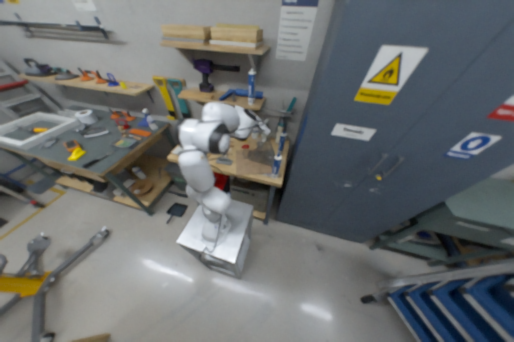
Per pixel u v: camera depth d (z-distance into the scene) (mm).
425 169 830
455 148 713
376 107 682
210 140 484
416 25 486
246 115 817
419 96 613
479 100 572
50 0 1174
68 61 1546
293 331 1201
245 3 896
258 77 1168
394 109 669
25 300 1281
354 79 631
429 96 604
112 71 1489
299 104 1230
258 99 1210
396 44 528
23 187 1977
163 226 1757
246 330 1198
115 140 1444
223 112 549
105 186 1879
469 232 1023
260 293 1360
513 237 950
